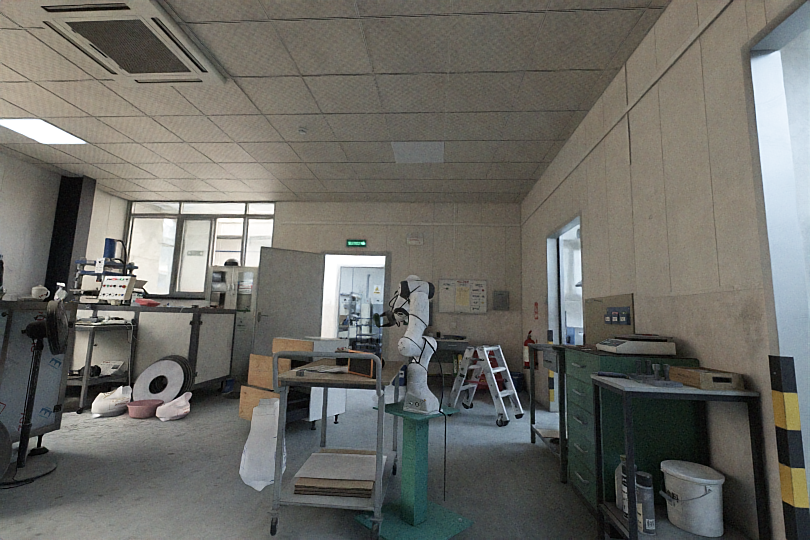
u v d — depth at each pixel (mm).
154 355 4532
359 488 1975
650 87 2516
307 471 2149
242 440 3241
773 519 1563
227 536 1855
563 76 3076
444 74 3096
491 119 3774
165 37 2703
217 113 3815
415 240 6413
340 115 3782
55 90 3489
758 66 1711
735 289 1781
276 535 1876
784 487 1510
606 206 3165
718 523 1654
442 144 4326
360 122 3908
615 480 1897
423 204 6539
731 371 1799
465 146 4384
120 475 2495
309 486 1986
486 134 4084
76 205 5755
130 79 3212
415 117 3777
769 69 1706
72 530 1867
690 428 1975
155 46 2800
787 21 1556
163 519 1988
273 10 2492
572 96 3345
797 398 1515
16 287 5144
